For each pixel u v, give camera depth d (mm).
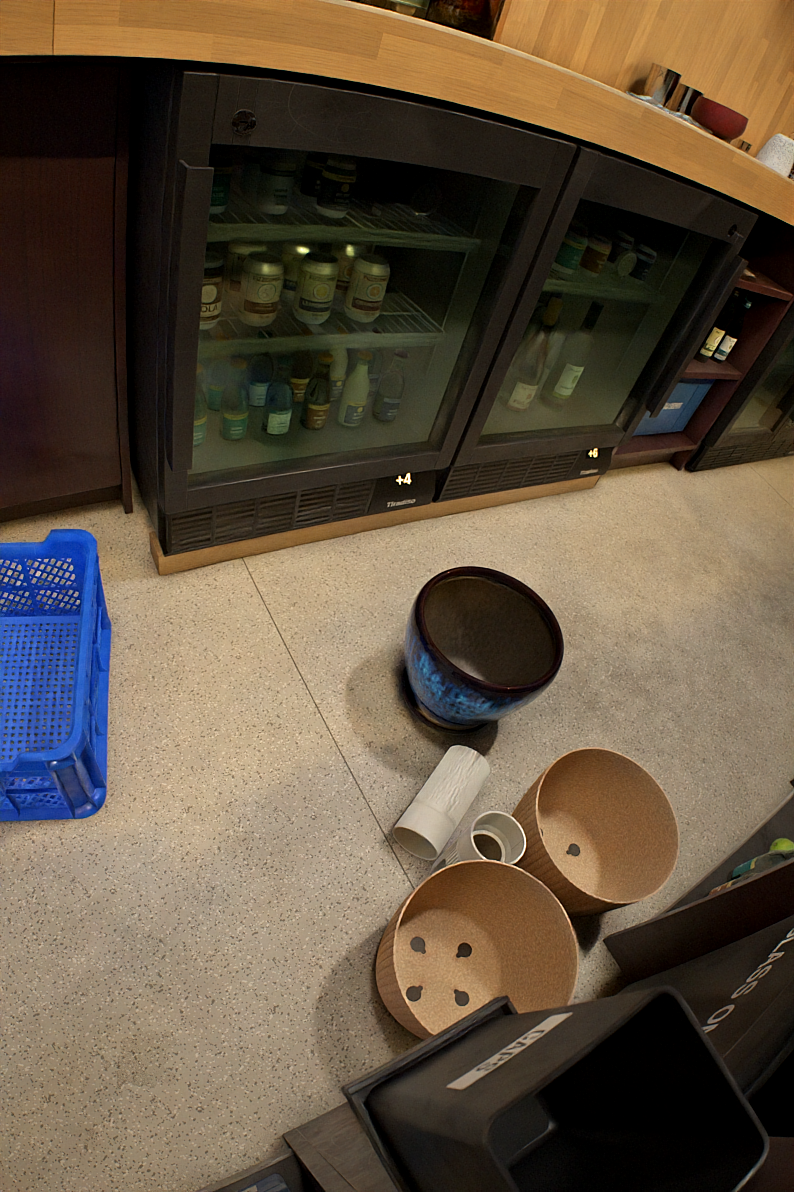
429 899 830
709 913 690
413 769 1020
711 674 1339
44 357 881
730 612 1507
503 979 805
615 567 1497
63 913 742
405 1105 225
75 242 765
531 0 772
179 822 870
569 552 1488
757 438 1954
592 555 1504
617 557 1526
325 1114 649
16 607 988
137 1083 630
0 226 690
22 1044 620
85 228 756
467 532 1440
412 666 965
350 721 1051
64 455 1045
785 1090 544
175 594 1132
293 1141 572
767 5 880
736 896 649
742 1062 278
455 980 801
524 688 895
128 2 423
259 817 906
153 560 1170
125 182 732
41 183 674
